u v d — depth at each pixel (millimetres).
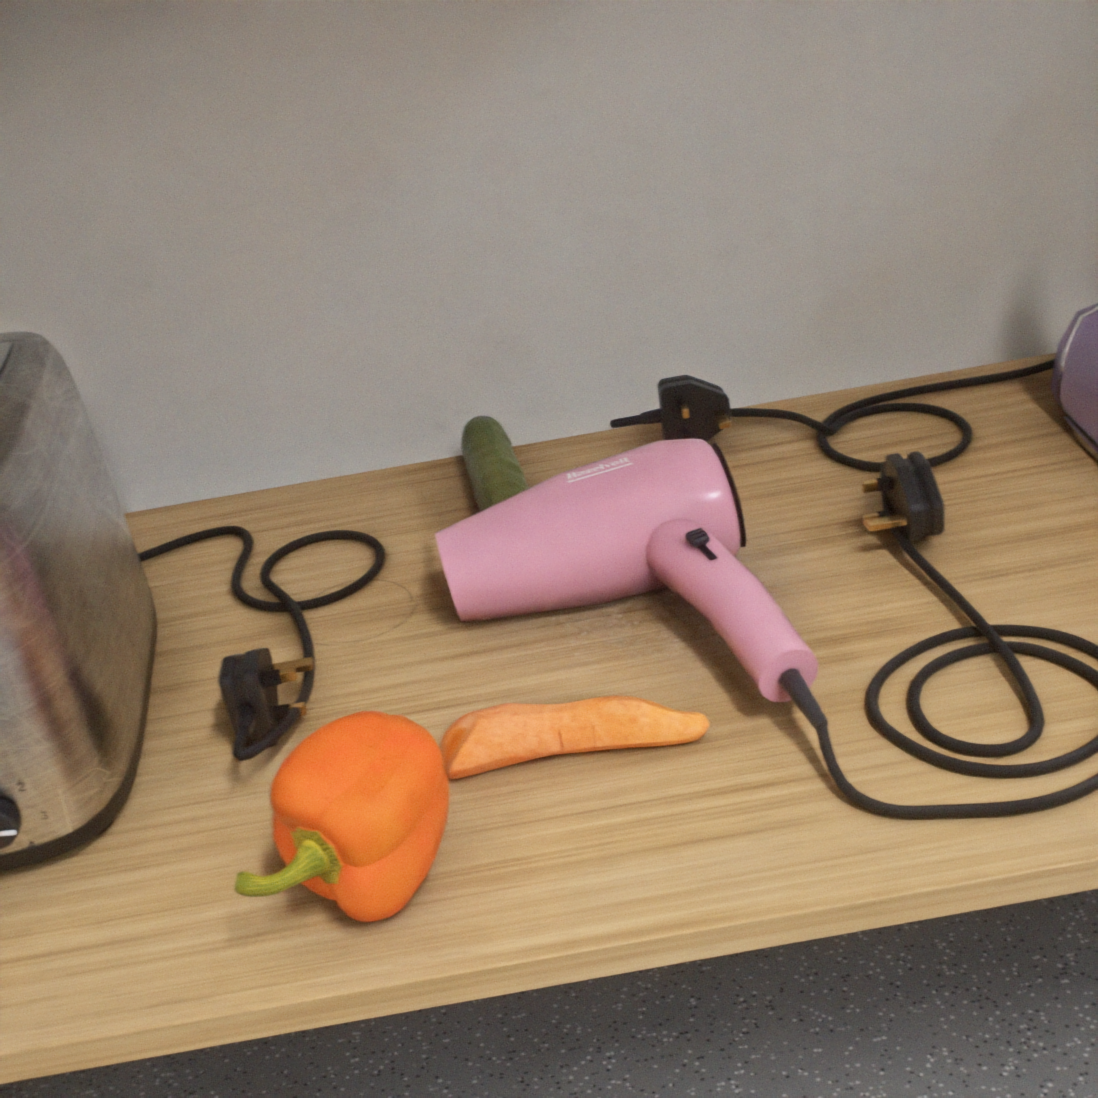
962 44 999
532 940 619
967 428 956
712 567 764
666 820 673
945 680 735
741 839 655
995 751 675
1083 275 1090
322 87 972
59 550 696
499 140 1000
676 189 1029
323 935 640
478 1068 881
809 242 1057
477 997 617
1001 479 903
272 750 765
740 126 1012
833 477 937
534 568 810
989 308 1096
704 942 615
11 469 667
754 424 1021
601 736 712
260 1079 897
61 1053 609
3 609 649
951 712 712
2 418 709
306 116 980
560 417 1105
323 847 622
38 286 1018
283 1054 912
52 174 982
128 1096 901
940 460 927
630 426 1047
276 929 647
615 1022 896
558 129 1001
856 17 984
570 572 810
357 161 998
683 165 1021
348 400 1081
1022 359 1050
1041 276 1087
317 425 1089
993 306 1095
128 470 1091
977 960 898
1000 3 989
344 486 1028
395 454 1106
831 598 815
